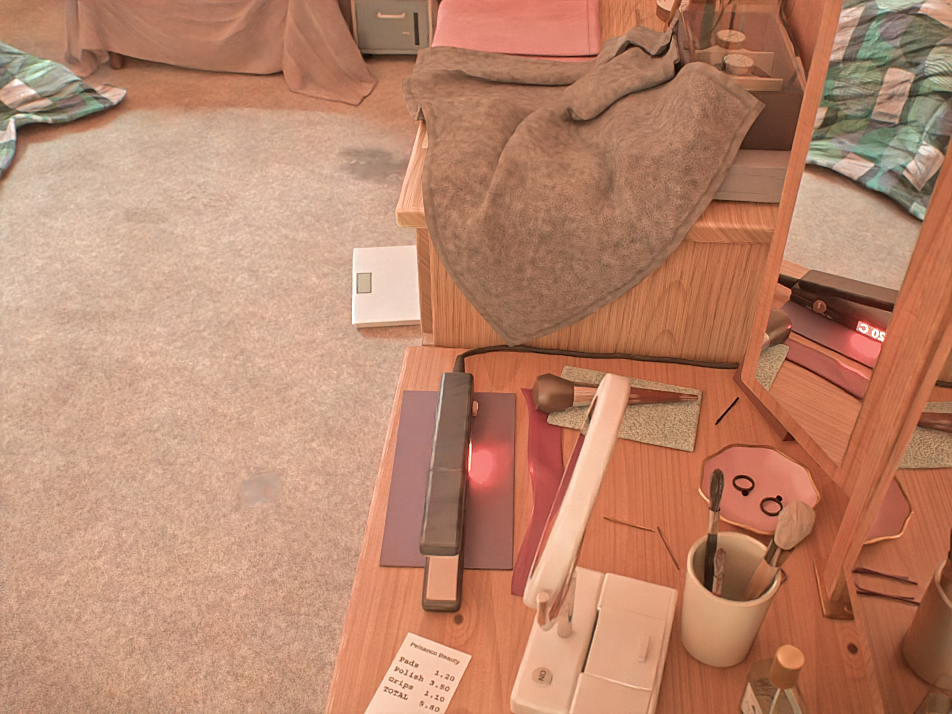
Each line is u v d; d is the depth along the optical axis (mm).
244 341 2290
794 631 853
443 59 1266
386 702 804
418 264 1104
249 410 2121
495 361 1115
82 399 2147
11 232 2625
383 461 1003
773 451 985
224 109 3135
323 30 3132
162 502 1930
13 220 2668
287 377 2198
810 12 1333
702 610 784
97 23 3199
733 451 987
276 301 2401
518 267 1032
